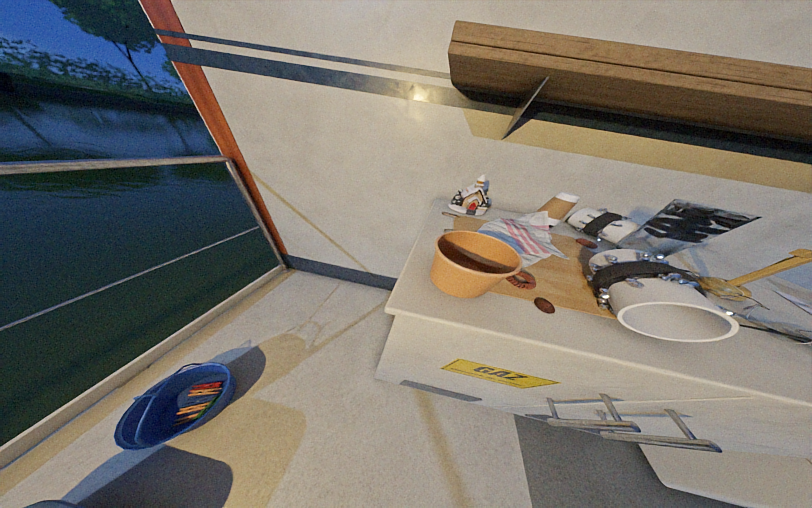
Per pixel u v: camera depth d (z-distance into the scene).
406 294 0.187
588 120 0.365
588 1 0.273
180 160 0.466
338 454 0.469
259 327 0.717
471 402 0.561
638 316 0.194
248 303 0.799
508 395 0.391
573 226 0.493
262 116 0.475
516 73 0.268
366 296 0.932
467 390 0.436
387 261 0.814
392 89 0.387
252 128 0.502
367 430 0.515
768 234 0.451
